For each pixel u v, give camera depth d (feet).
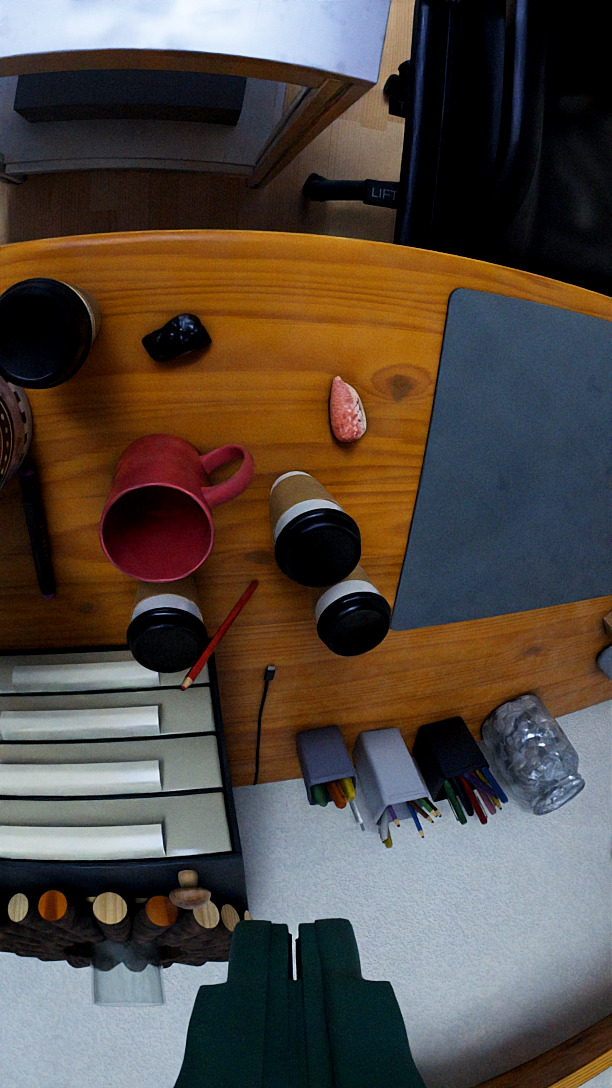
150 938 1.014
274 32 0.787
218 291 1.062
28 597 1.402
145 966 1.364
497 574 1.811
